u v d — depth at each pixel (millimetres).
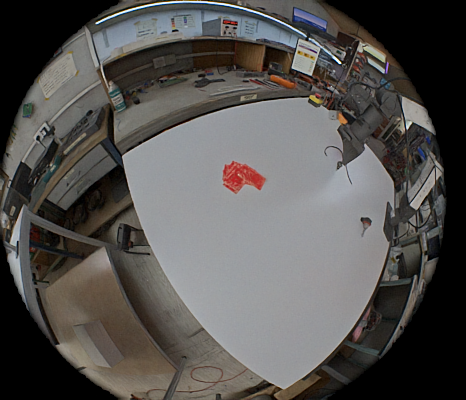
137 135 379
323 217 257
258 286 200
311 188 289
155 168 302
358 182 312
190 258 220
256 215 258
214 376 437
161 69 590
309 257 220
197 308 181
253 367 116
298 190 285
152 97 492
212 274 209
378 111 120
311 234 241
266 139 356
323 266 210
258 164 312
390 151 1648
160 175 293
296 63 664
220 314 177
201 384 366
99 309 478
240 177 281
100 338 298
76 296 461
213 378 421
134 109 443
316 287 192
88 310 440
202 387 340
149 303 745
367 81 1315
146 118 392
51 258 545
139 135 384
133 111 434
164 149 330
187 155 320
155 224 244
